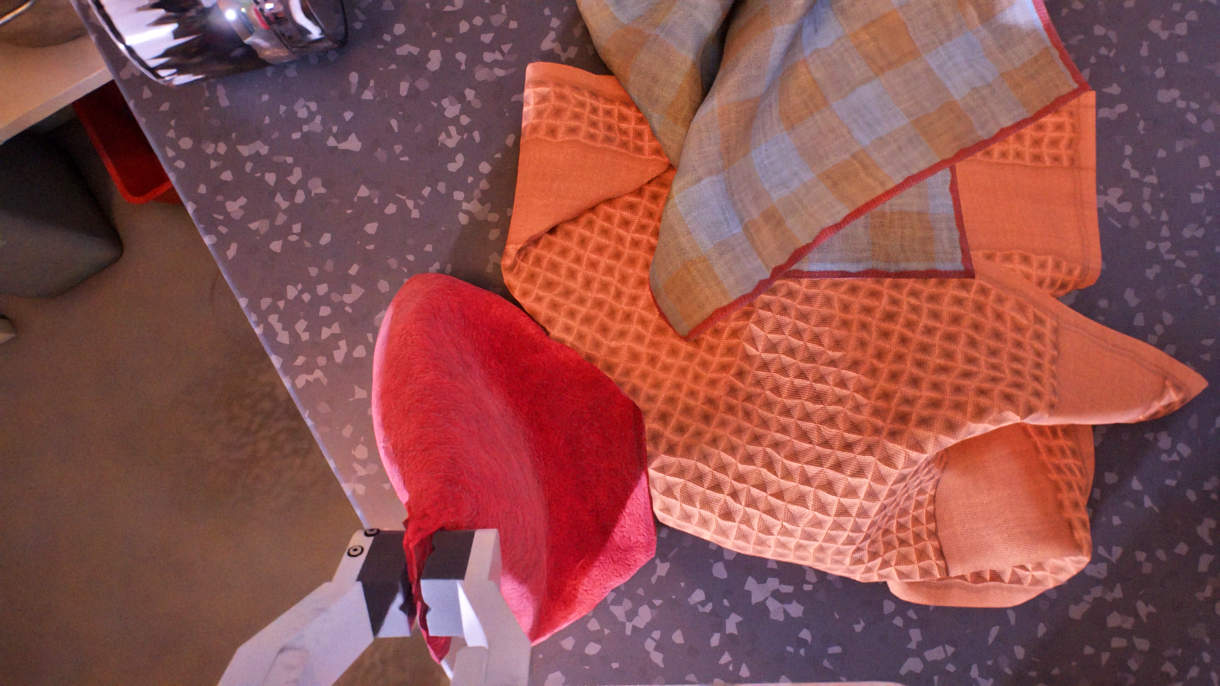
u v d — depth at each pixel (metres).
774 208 0.250
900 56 0.264
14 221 0.955
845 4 0.266
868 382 0.224
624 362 0.252
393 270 0.264
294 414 1.158
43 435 1.161
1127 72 0.267
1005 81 0.263
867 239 0.245
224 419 1.159
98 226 1.147
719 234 0.229
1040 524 0.227
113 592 1.135
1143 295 0.259
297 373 0.260
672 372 0.249
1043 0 0.270
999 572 0.245
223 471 1.151
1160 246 0.260
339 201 0.266
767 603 0.250
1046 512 0.228
